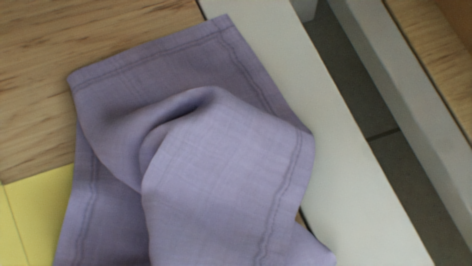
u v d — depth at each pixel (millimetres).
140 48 458
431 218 703
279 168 408
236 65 457
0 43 457
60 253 399
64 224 398
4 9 467
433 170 605
